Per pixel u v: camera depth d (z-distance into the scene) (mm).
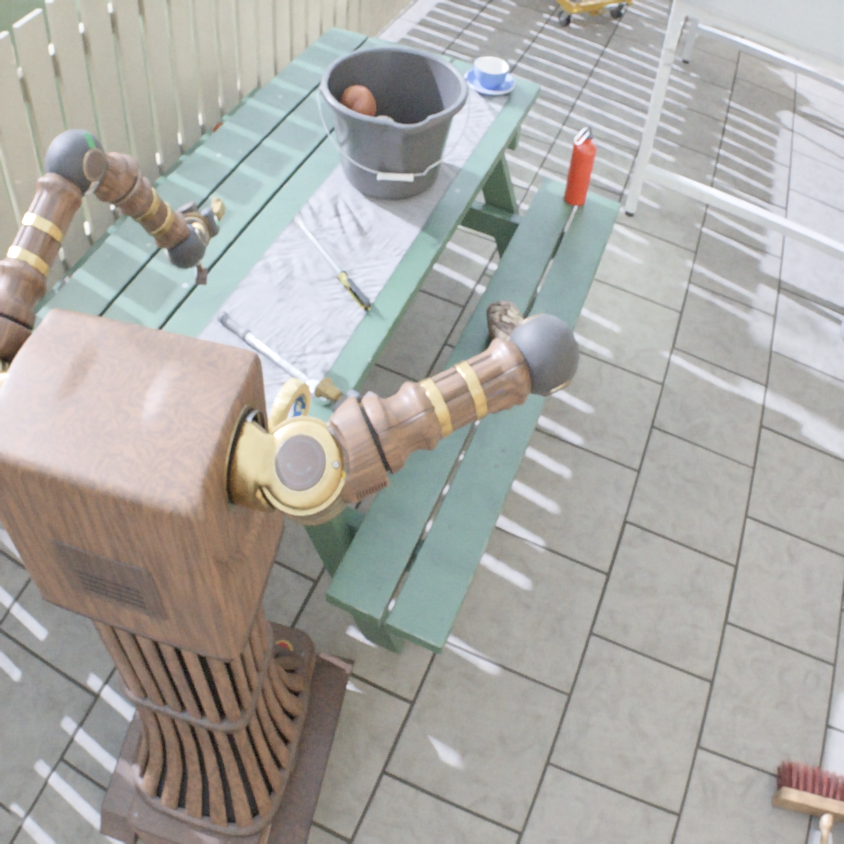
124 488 858
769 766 1890
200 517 858
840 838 1764
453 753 1891
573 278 2286
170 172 2474
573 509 2345
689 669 2054
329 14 3356
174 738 1450
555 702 1986
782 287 3033
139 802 1563
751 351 2796
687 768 1887
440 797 1825
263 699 1466
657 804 1830
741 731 1950
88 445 885
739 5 2445
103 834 1608
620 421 2555
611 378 2664
